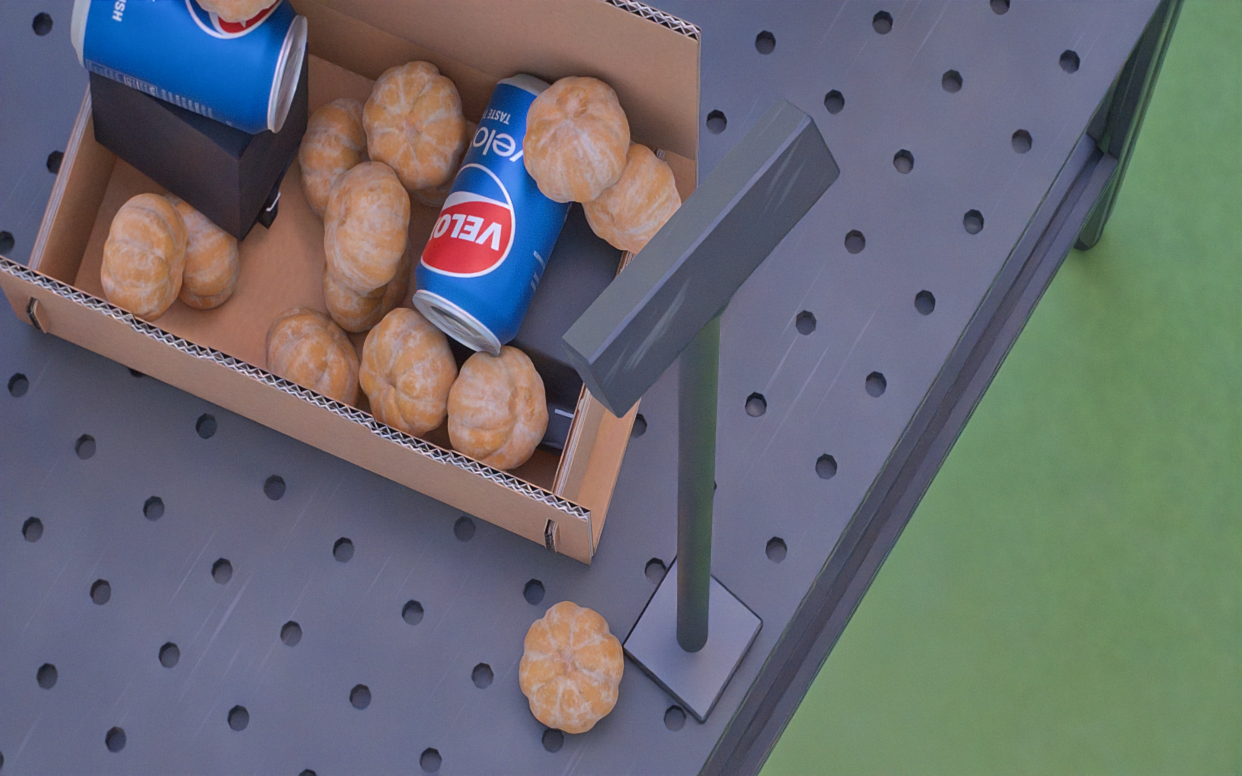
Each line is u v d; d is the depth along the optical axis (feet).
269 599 7.014
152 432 7.080
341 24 6.974
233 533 7.039
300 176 7.039
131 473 7.064
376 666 6.987
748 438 7.070
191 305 7.024
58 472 7.065
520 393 6.775
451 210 6.708
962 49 7.222
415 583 7.018
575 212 6.883
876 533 8.690
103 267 6.828
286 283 7.114
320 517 7.044
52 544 7.037
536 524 6.876
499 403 6.751
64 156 6.867
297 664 6.988
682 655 6.947
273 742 6.959
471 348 6.821
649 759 6.948
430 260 6.690
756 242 4.865
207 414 7.092
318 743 6.958
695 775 6.943
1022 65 7.215
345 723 6.966
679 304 4.832
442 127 6.831
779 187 4.859
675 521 7.039
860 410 7.080
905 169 7.215
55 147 7.194
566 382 6.872
